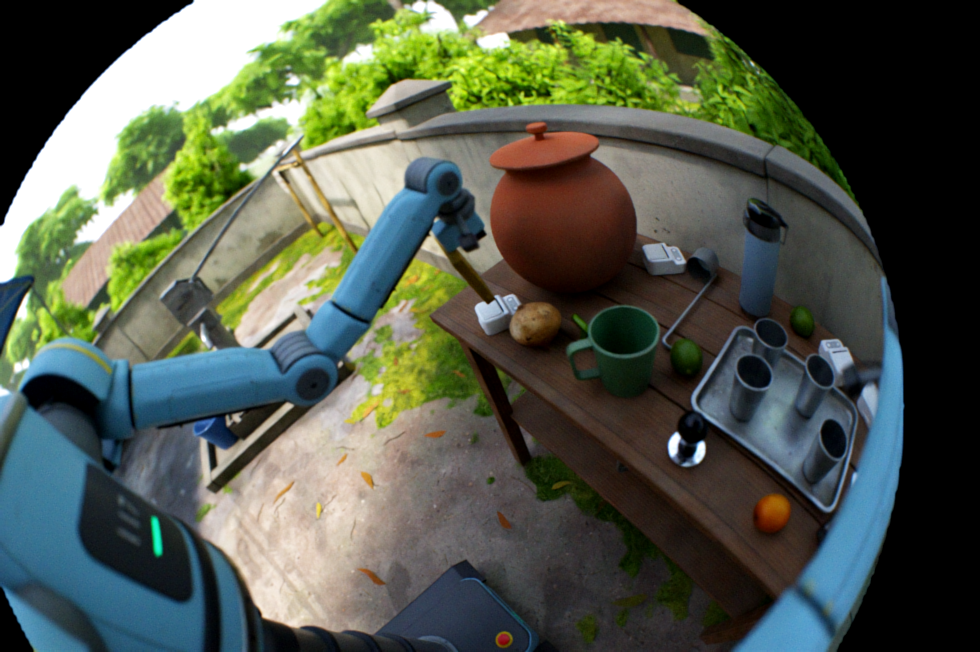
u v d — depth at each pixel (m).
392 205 0.516
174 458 2.675
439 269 2.597
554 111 0.902
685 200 0.718
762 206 0.397
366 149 2.029
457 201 0.536
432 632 0.982
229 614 0.317
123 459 3.288
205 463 2.220
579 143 0.556
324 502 1.759
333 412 2.126
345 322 0.556
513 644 0.877
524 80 2.393
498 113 1.099
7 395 0.156
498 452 1.553
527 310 0.705
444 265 2.468
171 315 4.245
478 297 0.941
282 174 3.295
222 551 0.407
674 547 0.782
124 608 0.196
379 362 2.225
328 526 1.664
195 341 4.145
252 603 0.366
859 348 0.398
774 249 0.422
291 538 1.703
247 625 0.330
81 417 0.307
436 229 0.603
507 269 0.969
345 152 2.317
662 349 0.634
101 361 0.347
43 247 7.304
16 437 0.147
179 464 2.579
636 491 0.917
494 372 1.094
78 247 11.141
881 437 0.084
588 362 0.689
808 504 0.346
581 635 1.004
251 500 1.976
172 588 0.259
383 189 2.331
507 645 0.880
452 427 1.726
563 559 1.189
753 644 0.122
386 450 1.801
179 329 4.404
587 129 0.785
